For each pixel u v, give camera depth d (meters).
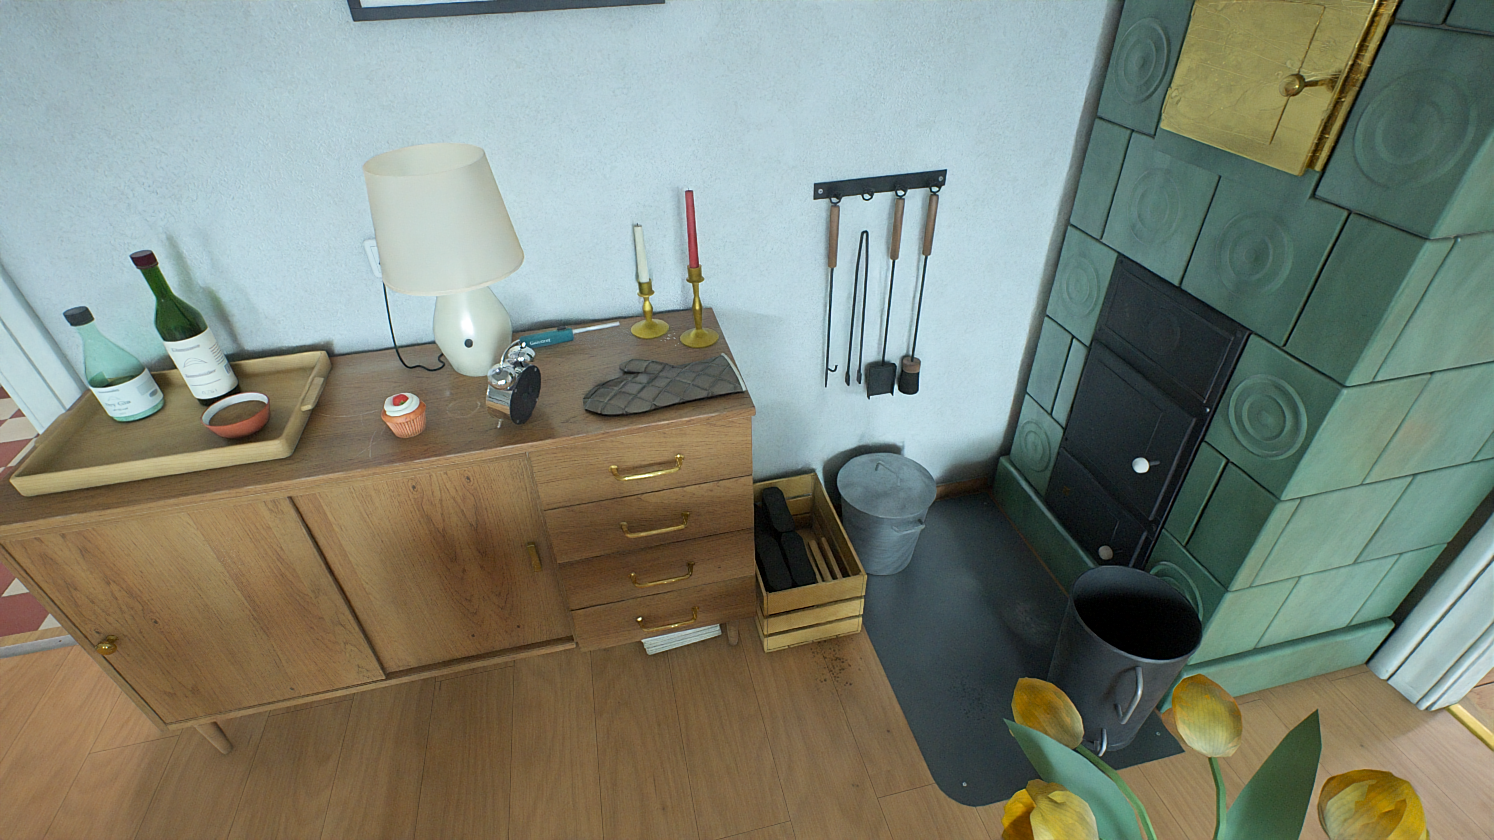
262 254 1.400
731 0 1.331
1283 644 1.597
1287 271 1.186
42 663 1.841
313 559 1.337
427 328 1.563
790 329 1.778
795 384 1.880
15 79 1.162
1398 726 1.601
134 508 1.161
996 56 1.503
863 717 1.655
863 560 1.974
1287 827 0.438
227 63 1.213
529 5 1.245
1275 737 1.588
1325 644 1.607
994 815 1.471
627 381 1.374
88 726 1.693
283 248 1.403
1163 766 1.543
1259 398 1.275
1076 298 1.724
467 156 1.336
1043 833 0.401
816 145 1.525
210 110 1.246
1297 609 1.520
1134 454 1.586
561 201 1.472
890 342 1.871
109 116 1.219
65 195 1.270
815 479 2.019
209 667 1.432
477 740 1.636
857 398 1.956
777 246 1.640
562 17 1.285
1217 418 1.373
